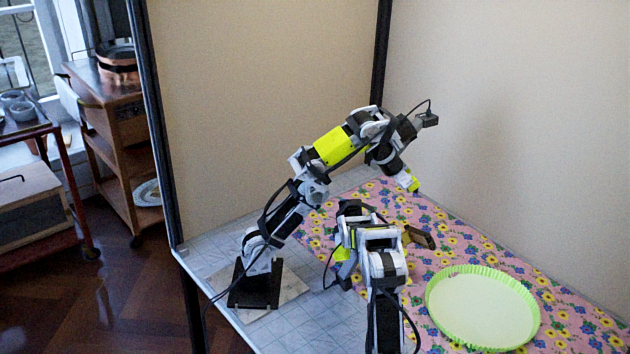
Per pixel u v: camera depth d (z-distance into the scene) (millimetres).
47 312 2434
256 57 1433
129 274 2632
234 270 1463
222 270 1475
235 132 1507
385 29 1654
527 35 1312
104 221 2951
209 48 1333
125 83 2431
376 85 1745
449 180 1679
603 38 1179
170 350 2279
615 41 1163
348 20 1574
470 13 1414
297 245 1577
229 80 1414
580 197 1351
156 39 1238
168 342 2312
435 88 1594
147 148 2660
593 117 1255
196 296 1657
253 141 1564
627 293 1344
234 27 1350
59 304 2472
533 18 1286
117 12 2768
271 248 1350
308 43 1521
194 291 1641
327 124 1725
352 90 1724
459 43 1473
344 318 1360
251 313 1355
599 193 1308
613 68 1184
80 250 2763
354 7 1566
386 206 1735
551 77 1301
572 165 1337
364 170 1902
